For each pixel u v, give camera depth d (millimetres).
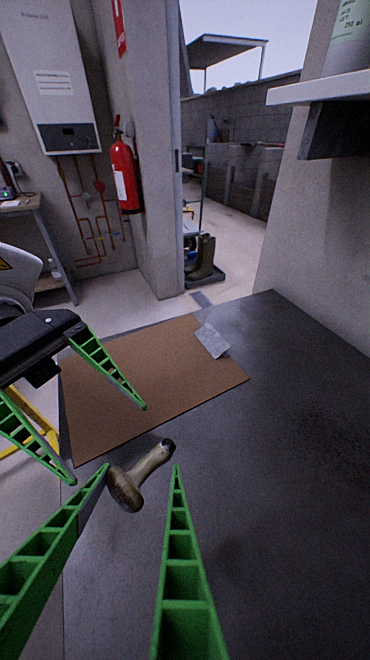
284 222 539
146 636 206
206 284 2277
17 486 1018
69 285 1910
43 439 183
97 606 220
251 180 4376
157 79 1166
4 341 220
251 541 252
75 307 2044
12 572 102
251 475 299
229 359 446
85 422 356
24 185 1752
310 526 260
